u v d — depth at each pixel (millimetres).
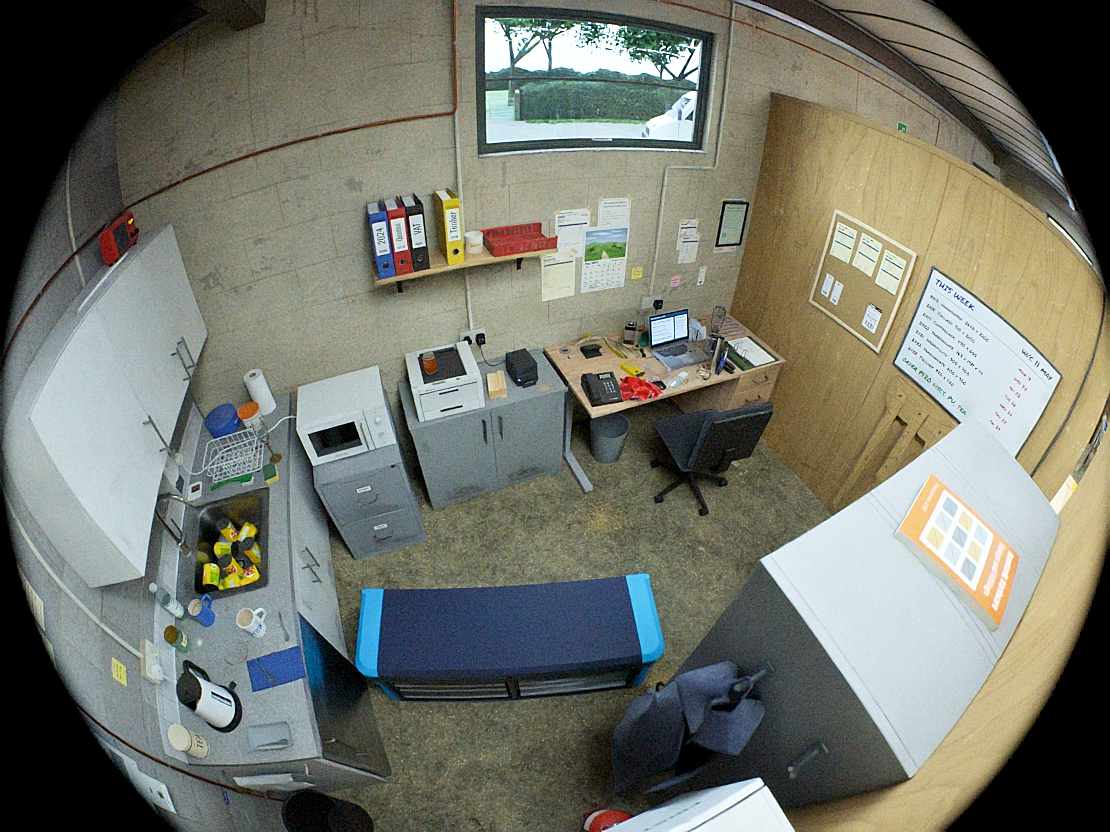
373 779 1498
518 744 1836
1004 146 3387
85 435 738
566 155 2142
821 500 2934
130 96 880
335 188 1789
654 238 2698
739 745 623
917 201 1670
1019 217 1116
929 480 714
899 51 2131
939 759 321
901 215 1798
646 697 1125
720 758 872
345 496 2196
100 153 878
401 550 2626
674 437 2733
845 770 474
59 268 754
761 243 2859
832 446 2745
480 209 2169
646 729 940
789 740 613
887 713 429
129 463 961
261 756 976
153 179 1279
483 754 1787
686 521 2843
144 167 1209
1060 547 501
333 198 1816
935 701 421
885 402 2227
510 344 2799
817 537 659
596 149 2165
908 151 1586
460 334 2564
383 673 1640
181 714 989
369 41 1390
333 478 2109
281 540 1612
